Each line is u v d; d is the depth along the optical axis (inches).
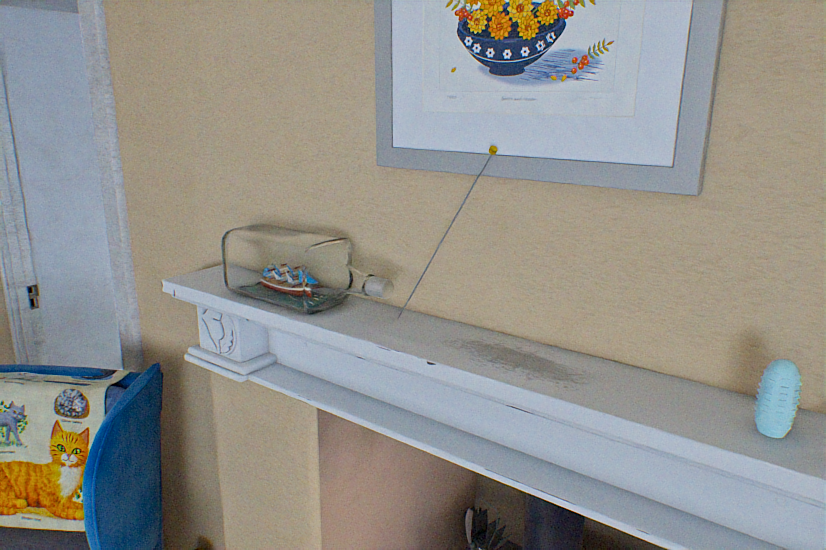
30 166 104.74
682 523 33.00
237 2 48.67
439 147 39.82
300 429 55.52
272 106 48.85
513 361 36.28
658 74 31.16
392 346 38.24
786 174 29.45
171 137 68.72
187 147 67.40
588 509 34.06
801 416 30.36
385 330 40.85
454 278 42.08
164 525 89.77
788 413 27.77
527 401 32.83
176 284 50.28
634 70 31.83
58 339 113.49
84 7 71.73
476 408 40.87
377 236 45.32
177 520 87.10
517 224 38.40
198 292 48.62
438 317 43.39
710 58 29.35
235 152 52.65
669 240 33.26
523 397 32.92
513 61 35.56
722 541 31.69
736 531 32.44
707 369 33.53
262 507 61.79
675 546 31.44
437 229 42.04
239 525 65.06
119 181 76.10
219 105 52.57
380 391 45.78
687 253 32.86
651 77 31.39
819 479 25.36
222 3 49.69
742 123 30.07
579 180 34.51
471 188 38.27
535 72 34.95
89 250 115.33
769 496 31.16
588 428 31.53
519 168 36.49
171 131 68.48
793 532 30.85
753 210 30.60
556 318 38.20
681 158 31.13
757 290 31.26
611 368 35.51
